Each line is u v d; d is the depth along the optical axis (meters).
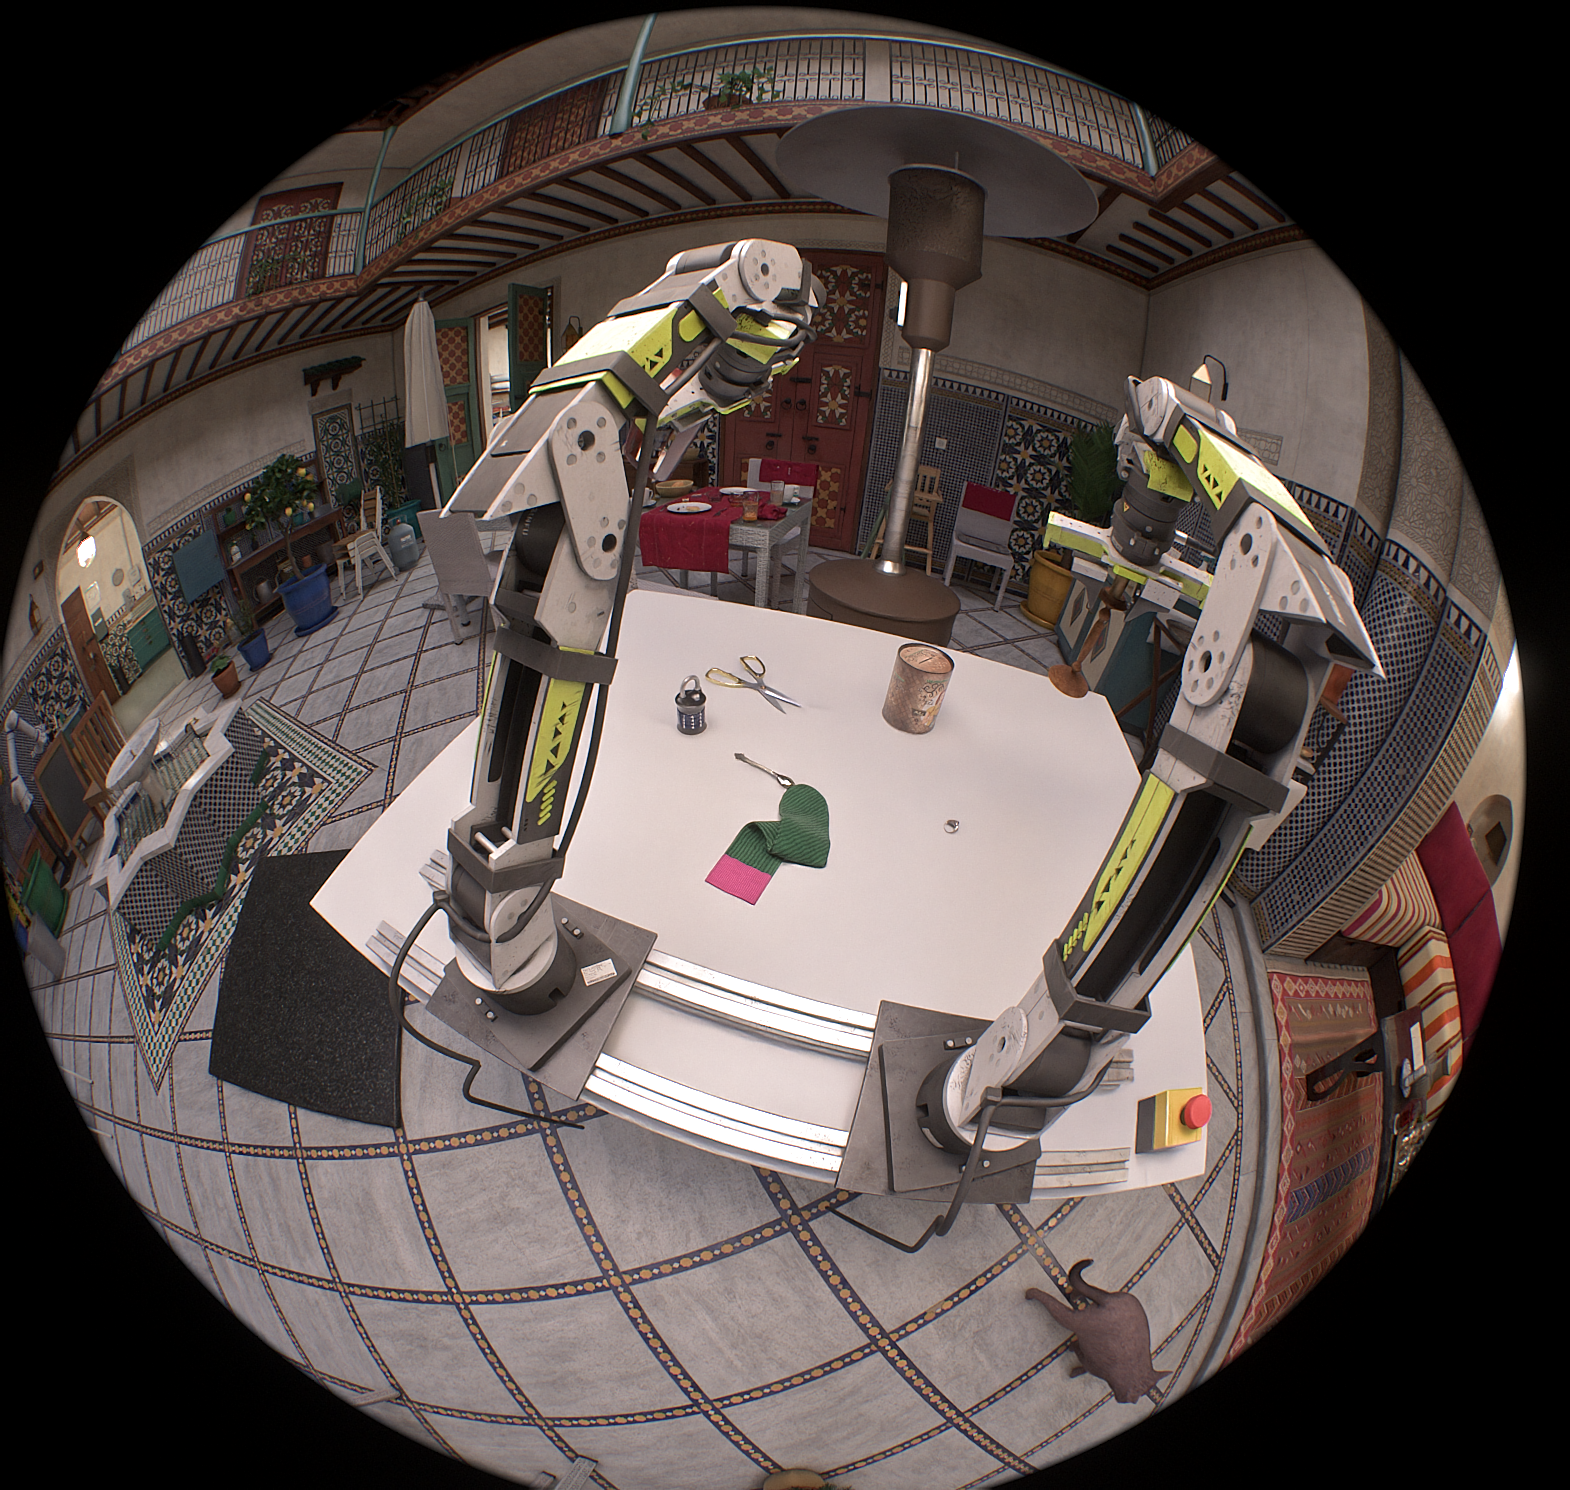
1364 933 0.678
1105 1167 0.251
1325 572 0.087
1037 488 2.900
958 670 0.945
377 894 0.471
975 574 3.589
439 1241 0.513
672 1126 0.338
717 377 0.316
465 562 1.999
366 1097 0.730
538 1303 0.457
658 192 1.570
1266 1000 0.907
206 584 2.121
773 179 1.399
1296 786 0.794
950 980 0.458
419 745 1.785
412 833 0.550
